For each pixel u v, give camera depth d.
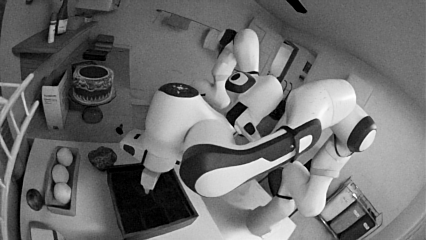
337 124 0.340
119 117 0.803
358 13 0.796
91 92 0.547
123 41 1.806
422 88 0.587
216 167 0.204
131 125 0.800
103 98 0.617
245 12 2.385
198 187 0.209
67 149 0.374
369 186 1.433
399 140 1.136
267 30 2.668
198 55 2.516
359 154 1.685
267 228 0.577
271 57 3.129
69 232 0.217
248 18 2.484
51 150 0.371
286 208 0.532
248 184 0.897
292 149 0.230
